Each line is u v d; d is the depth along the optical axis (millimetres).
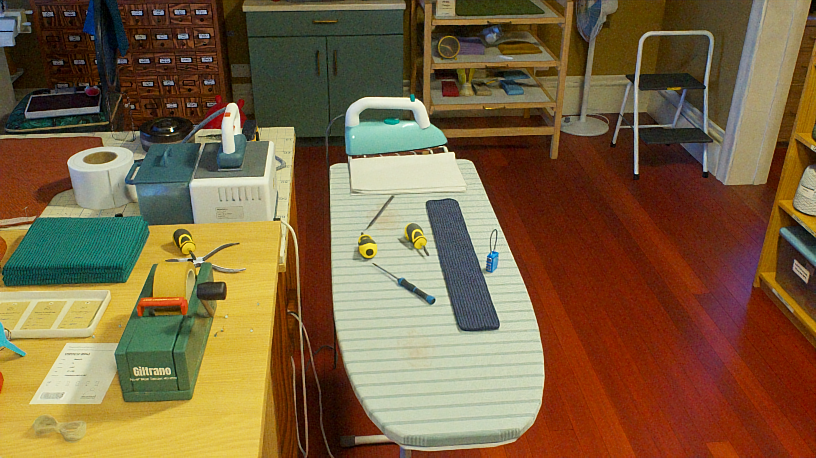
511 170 4101
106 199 1915
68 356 1252
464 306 1411
